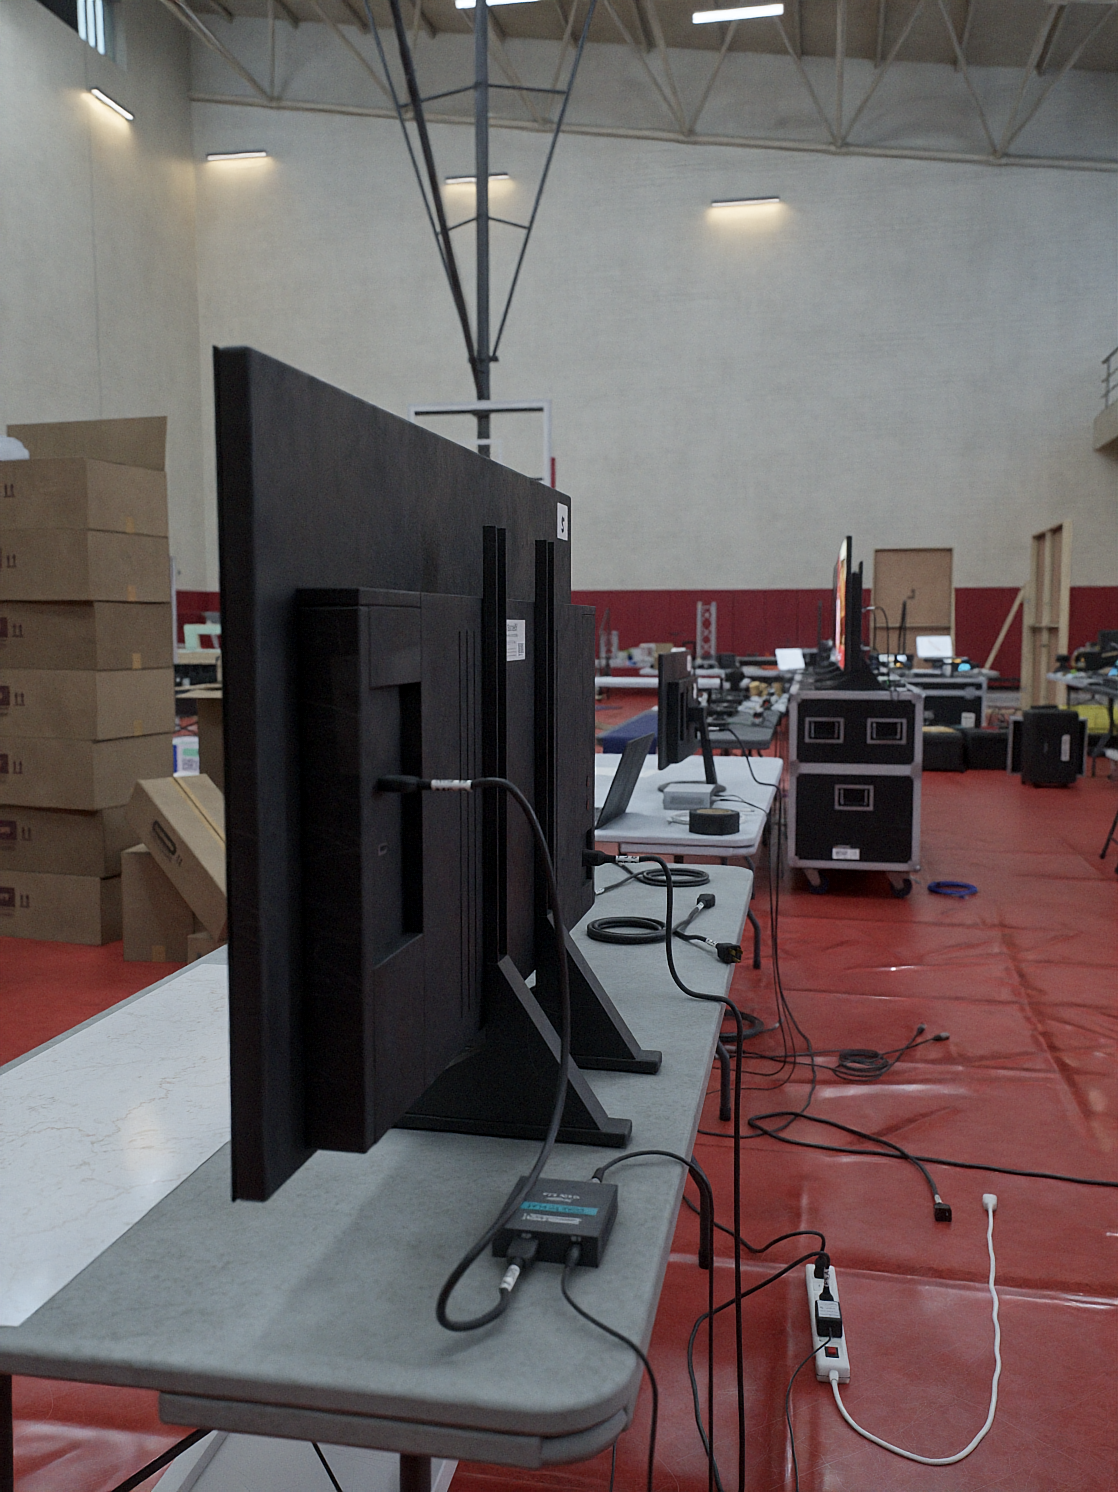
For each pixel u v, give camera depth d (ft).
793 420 80.015
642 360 81.611
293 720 2.902
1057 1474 6.169
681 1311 7.550
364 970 2.955
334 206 84.888
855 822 18.601
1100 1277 7.991
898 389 78.589
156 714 16.894
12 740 16.271
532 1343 2.852
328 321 85.650
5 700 16.294
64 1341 2.875
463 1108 3.991
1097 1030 12.801
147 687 16.708
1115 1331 7.394
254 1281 3.122
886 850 18.551
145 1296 3.058
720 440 81.035
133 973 14.822
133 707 16.464
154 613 16.848
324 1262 3.211
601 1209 3.320
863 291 78.526
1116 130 74.978
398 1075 3.192
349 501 3.201
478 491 4.303
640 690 79.625
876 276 78.301
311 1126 3.014
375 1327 2.917
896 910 18.103
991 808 28.237
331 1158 3.828
